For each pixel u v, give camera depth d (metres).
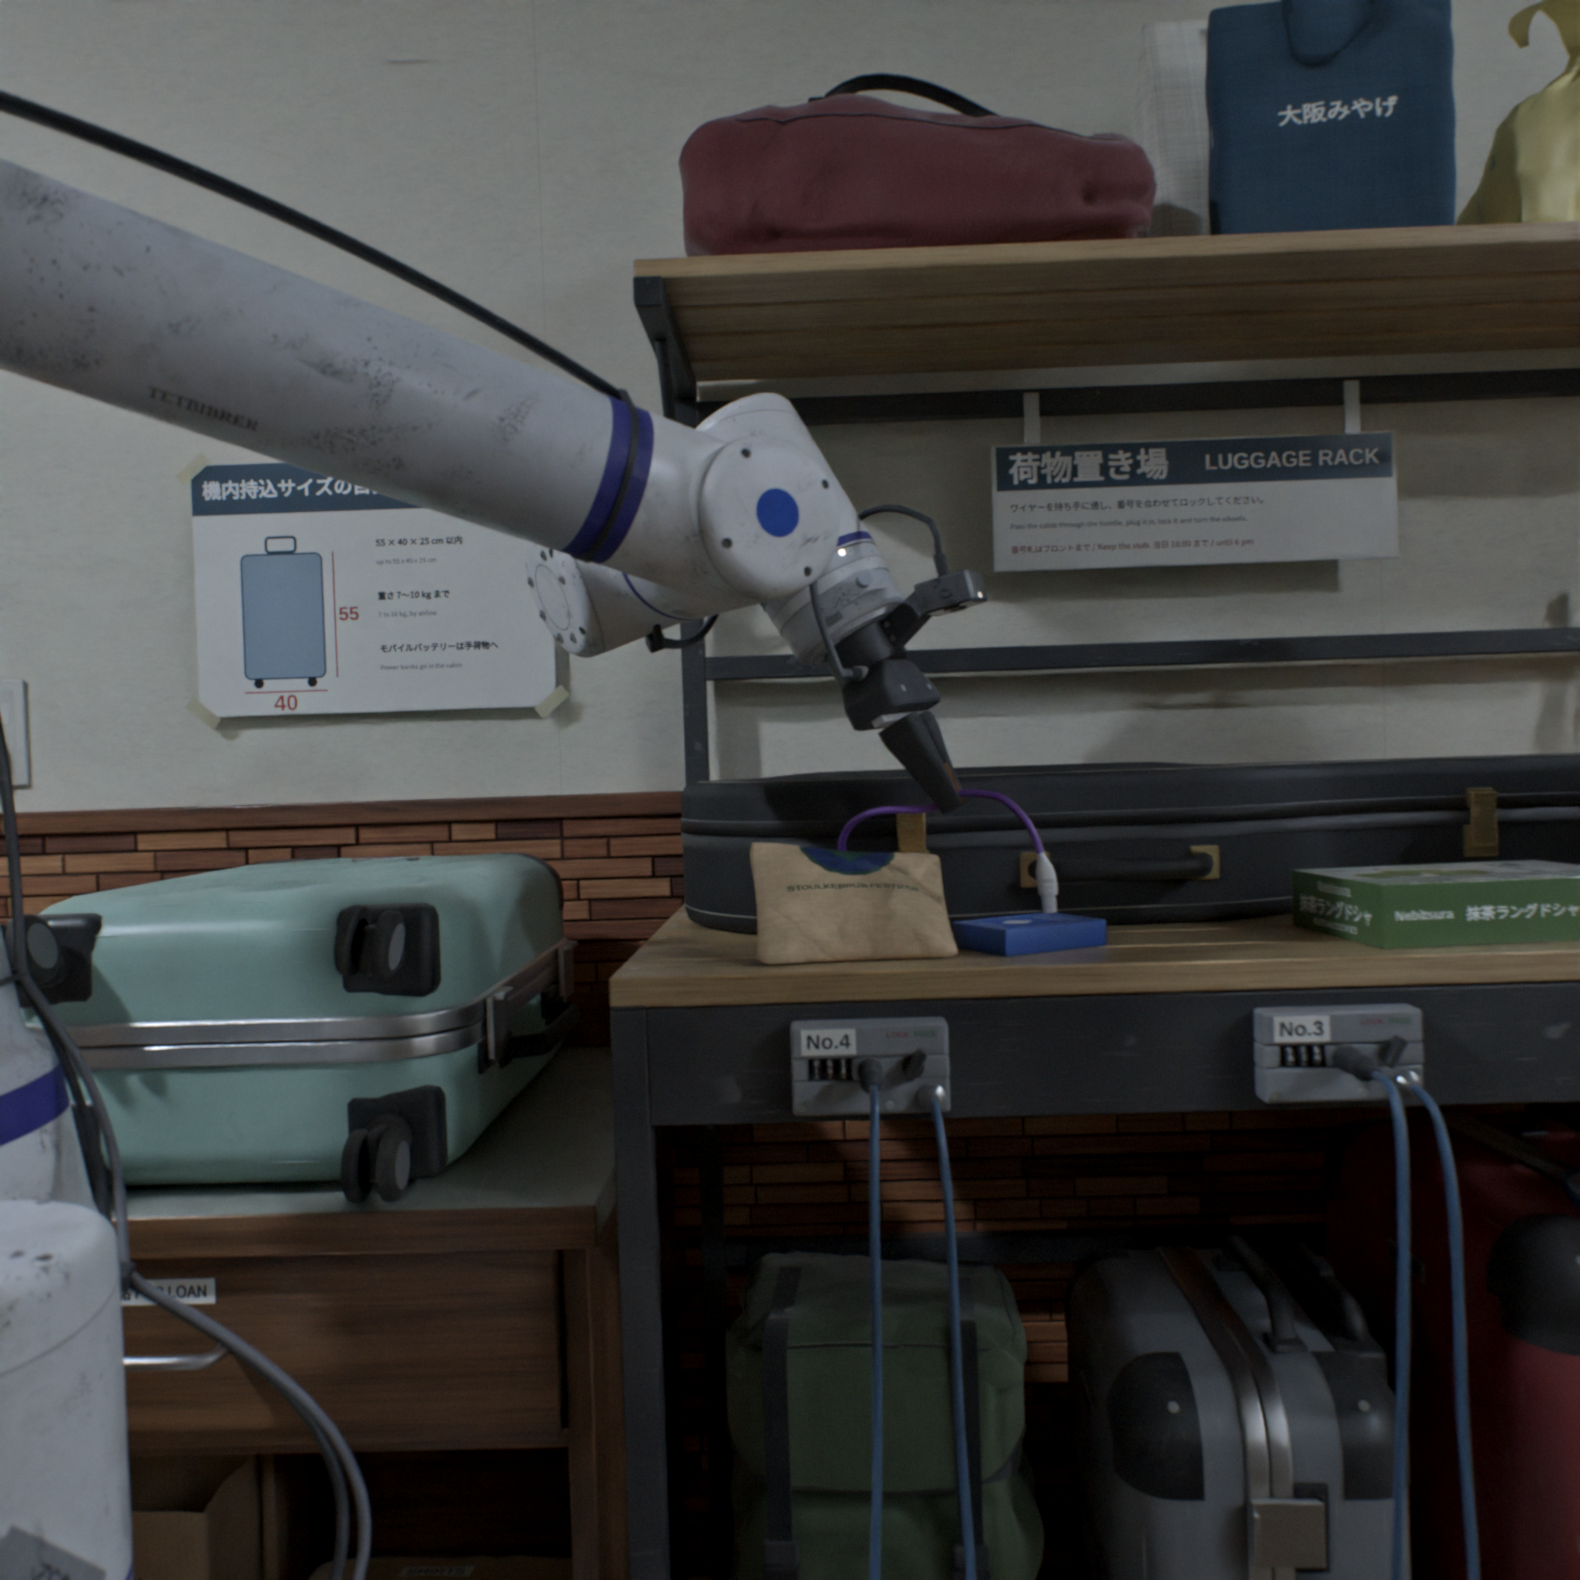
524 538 0.807
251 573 1.508
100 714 1.531
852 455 1.507
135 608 1.527
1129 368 1.498
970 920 1.015
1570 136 1.207
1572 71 1.254
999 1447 1.067
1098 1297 1.216
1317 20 1.217
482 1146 1.111
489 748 1.522
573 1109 1.223
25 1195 0.751
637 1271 0.920
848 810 1.073
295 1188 1.014
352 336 0.712
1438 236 1.151
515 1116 1.205
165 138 1.516
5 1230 0.656
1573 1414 0.986
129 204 1.518
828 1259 1.241
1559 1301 0.989
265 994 0.980
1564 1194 1.099
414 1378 0.970
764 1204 1.522
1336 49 1.211
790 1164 1.520
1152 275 1.199
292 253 1.515
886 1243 1.462
